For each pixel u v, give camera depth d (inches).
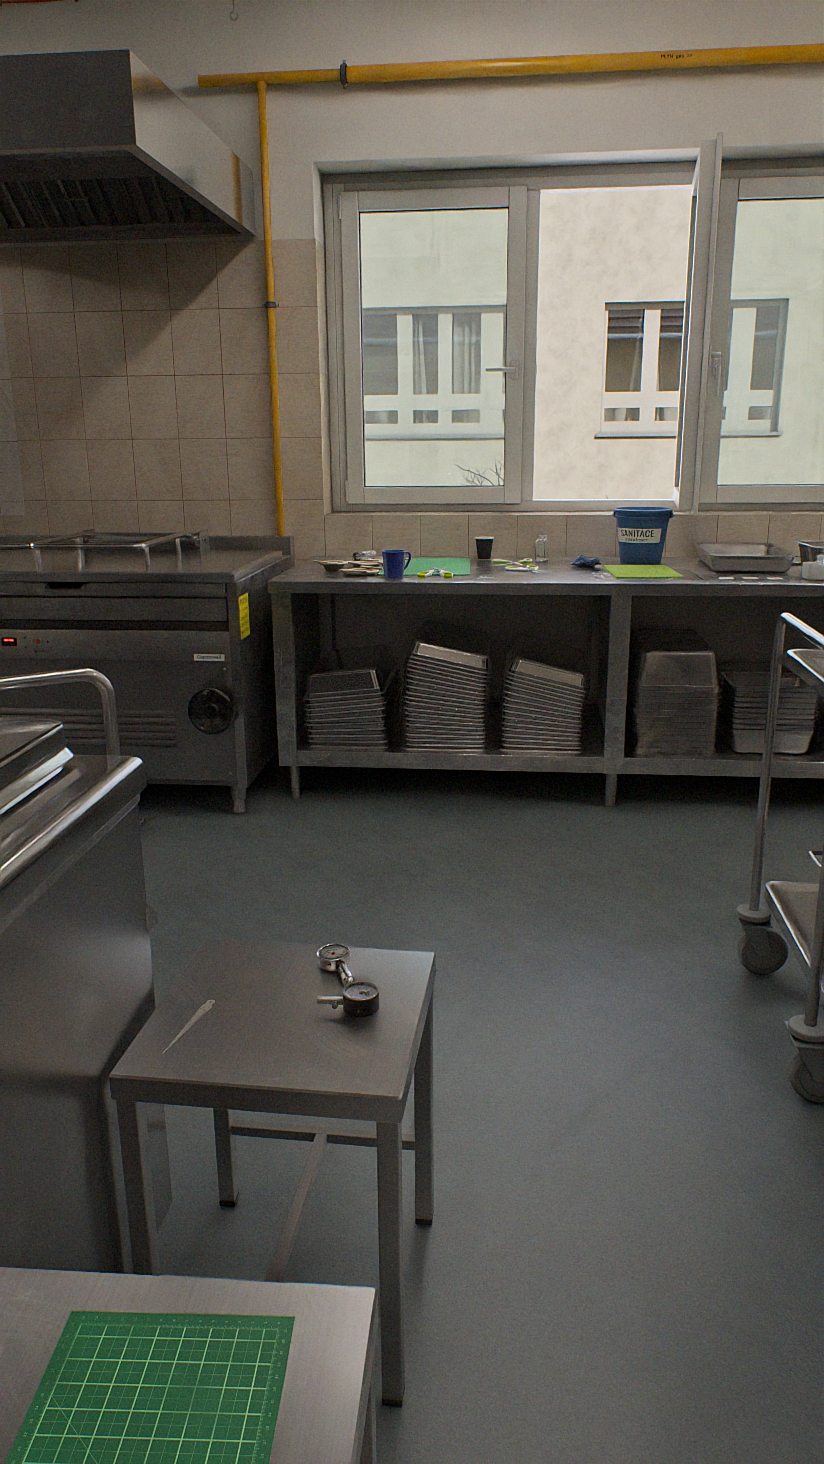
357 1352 37.94
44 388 179.89
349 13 159.40
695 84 157.19
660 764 149.42
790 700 147.57
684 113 158.40
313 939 113.43
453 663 150.77
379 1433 56.97
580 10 156.10
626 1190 75.19
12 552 167.36
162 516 183.94
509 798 157.35
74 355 177.81
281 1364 37.35
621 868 131.41
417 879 128.67
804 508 179.72
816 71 155.09
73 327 176.54
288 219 168.42
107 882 54.91
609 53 154.78
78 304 175.40
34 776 51.99
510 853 136.47
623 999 100.76
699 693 148.35
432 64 157.19
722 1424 57.31
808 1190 75.03
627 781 164.65
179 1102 54.54
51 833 48.23
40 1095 47.58
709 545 169.94
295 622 162.43
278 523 179.52
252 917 118.80
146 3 161.93
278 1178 76.73
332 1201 74.36
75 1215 51.72
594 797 157.45
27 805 50.32
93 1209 53.96
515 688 150.72
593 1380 60.05
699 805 153.63
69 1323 39.16
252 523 182.61
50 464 183.47
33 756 52.21
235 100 164.40
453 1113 83.95
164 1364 37.39
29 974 46.24
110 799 54.68
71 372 178.66
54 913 48.64
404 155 164.00
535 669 150.35
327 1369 37.25
